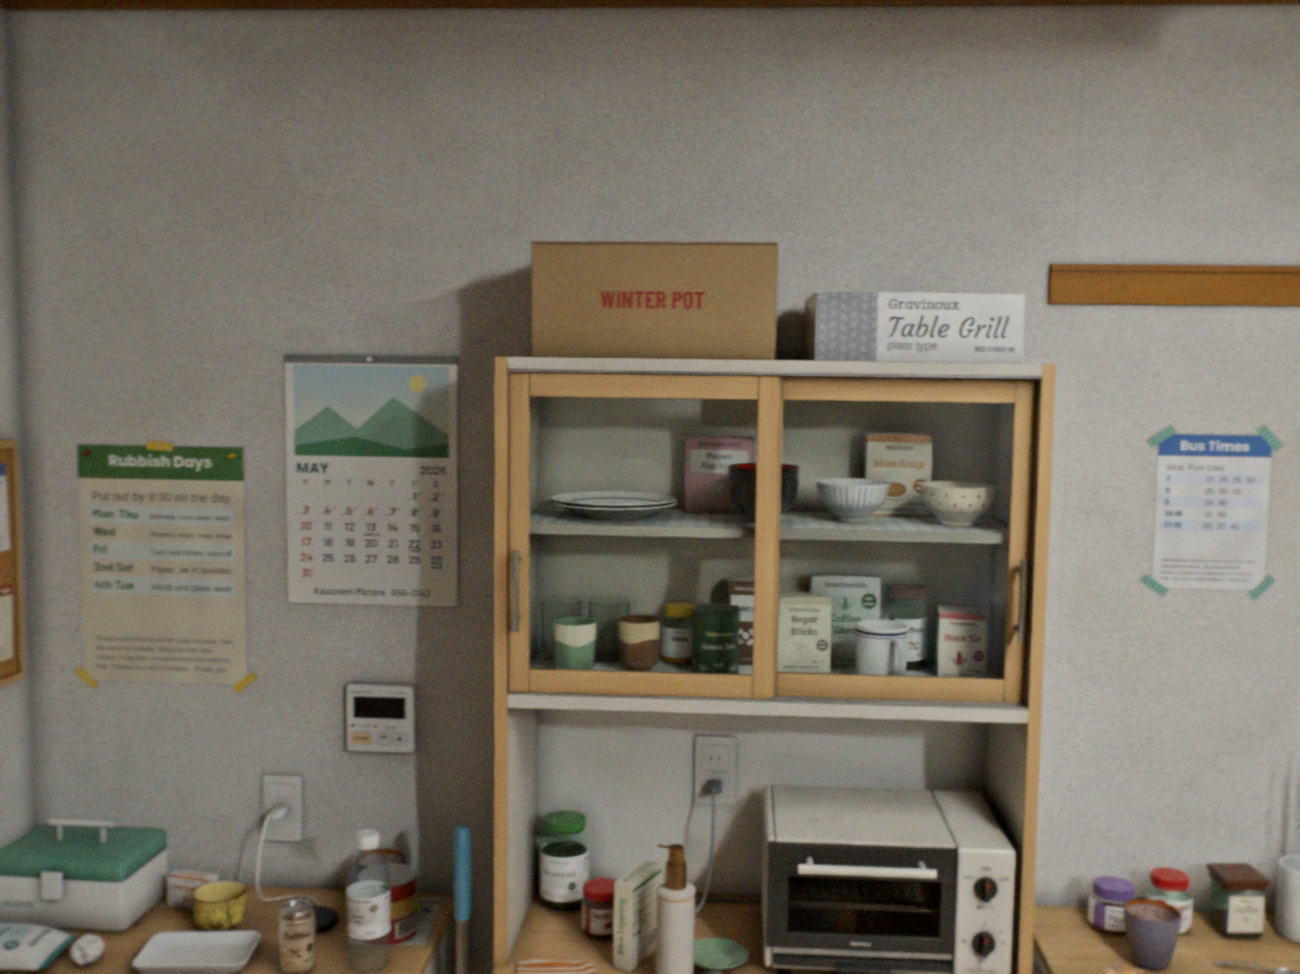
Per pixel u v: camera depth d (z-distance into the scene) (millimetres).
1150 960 1913
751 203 2093
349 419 2165
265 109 2132
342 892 2216
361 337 2156
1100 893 2053
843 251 2091
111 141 2153
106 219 2166
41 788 2266
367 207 2135
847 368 1799
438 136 2117
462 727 2205
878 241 2086
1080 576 2113
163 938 2004
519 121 2106
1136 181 2051
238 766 2238
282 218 2146
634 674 1865
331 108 2124
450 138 2116
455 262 2134
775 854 1854
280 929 1905
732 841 2174
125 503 2207
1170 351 2071
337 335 2158
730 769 2155
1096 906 2053
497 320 2138
